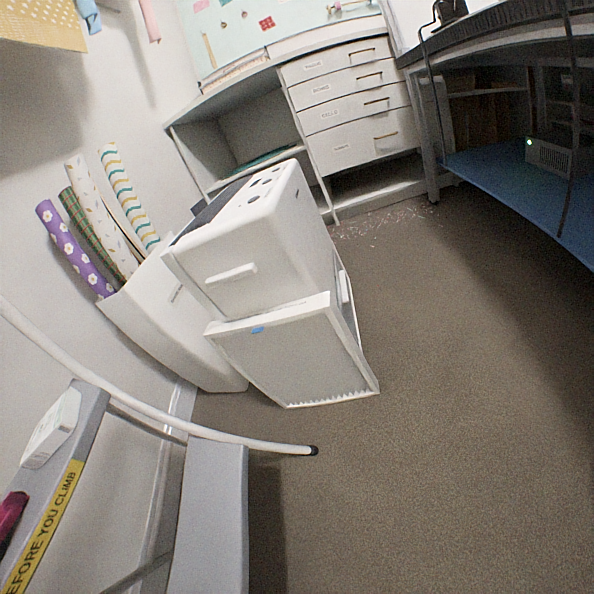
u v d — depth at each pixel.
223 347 0.349
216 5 0.775
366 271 0.842
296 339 0.360
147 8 0.308
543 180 0.566
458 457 0.275
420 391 0.432
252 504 0.232
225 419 0.452
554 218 0.421
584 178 0.495
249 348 0.364
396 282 0.749
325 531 0.180
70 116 0.237
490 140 1.128
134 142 0.558
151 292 0.353
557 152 0.525
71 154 0.267
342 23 1.045
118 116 0.457
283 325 0.337
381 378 0.489
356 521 0.199
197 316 0.474
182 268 0.291
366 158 1.010
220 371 0.468
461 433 0.317
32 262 0.141
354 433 0.386
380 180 1.305
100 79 0.323
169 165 0.774
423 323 0.586
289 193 0.369
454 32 0.329
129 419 0.179
